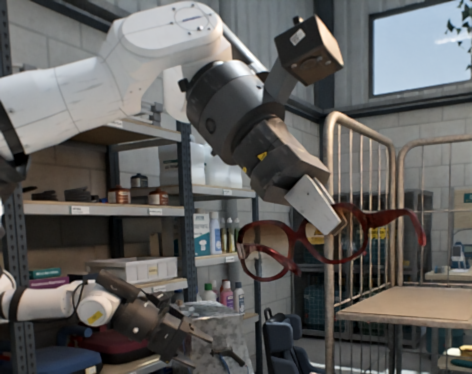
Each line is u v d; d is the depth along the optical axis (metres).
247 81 0.490
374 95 5.307
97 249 2.886
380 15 5.182
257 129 0.467
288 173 0.453
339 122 1.034
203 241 2.870
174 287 2.577
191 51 0.488
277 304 4.899
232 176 3.166
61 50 2.626
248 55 0.543
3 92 0.444
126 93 0.487
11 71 1.751
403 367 4.009
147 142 2.729
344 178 5.514
